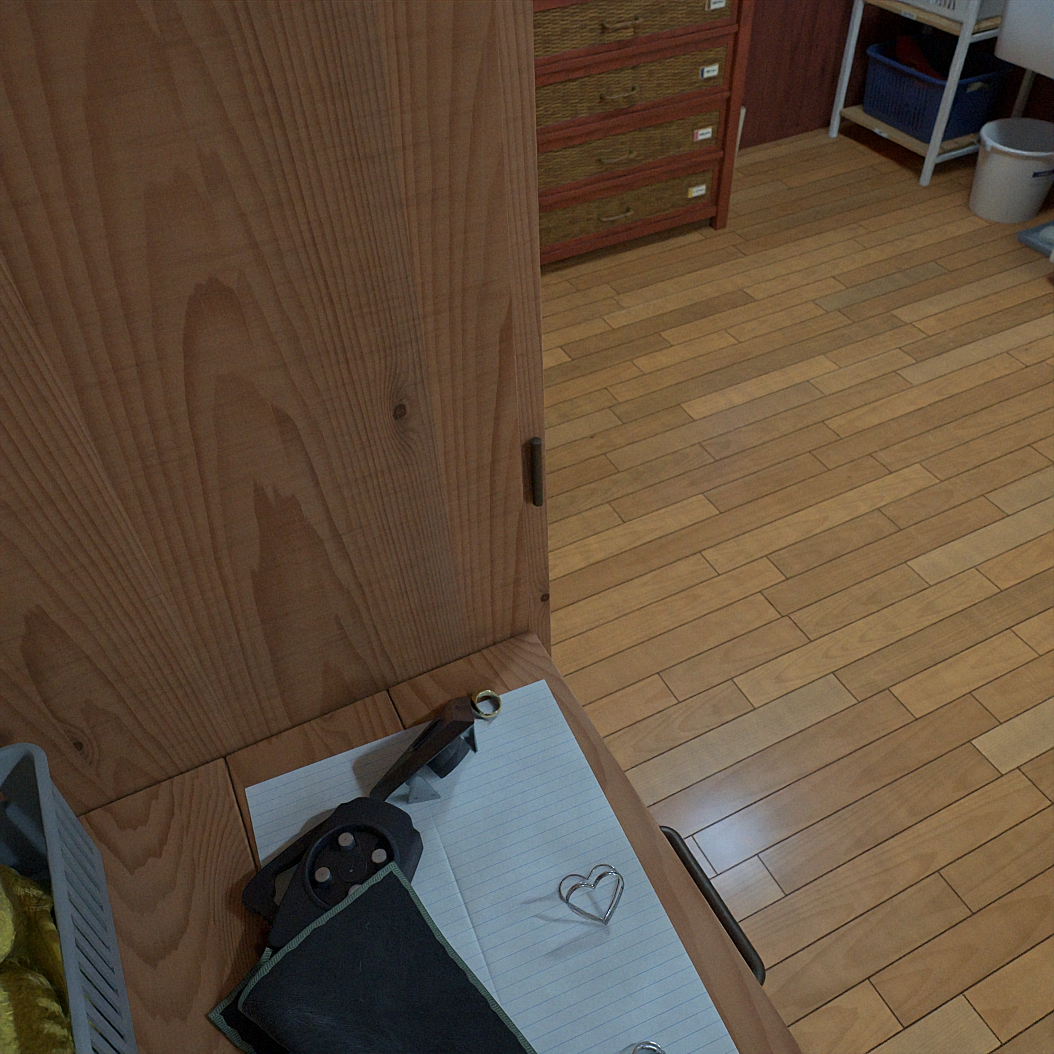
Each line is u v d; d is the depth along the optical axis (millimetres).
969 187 3062
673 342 2485
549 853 621
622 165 2628
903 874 1431
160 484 515
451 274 514
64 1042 472
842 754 1582
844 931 1373
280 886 612
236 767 678
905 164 3203
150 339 459
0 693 558
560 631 1796
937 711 1636
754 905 1405
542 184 2555
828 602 1822
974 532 1943
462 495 629
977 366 2357
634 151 2601
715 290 2665
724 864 1452
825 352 2426
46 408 458
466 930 587
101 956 539
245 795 661
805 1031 1279
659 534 1973
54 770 621
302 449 544
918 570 1874
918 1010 1293
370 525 608
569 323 2570
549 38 2300
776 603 1825
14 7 352
